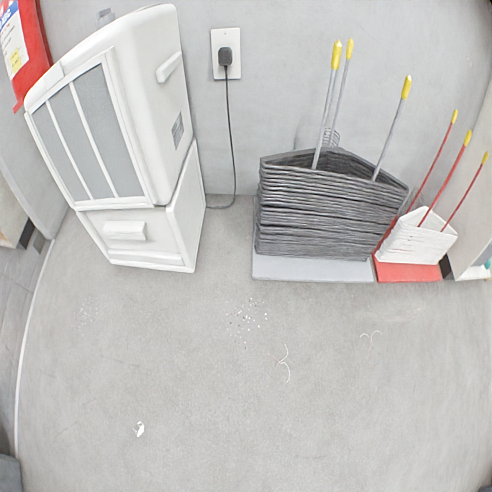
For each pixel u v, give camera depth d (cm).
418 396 37.6
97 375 45.3
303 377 46.5
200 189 62.2
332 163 44.7
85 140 26.3
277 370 47.8
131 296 57.5
